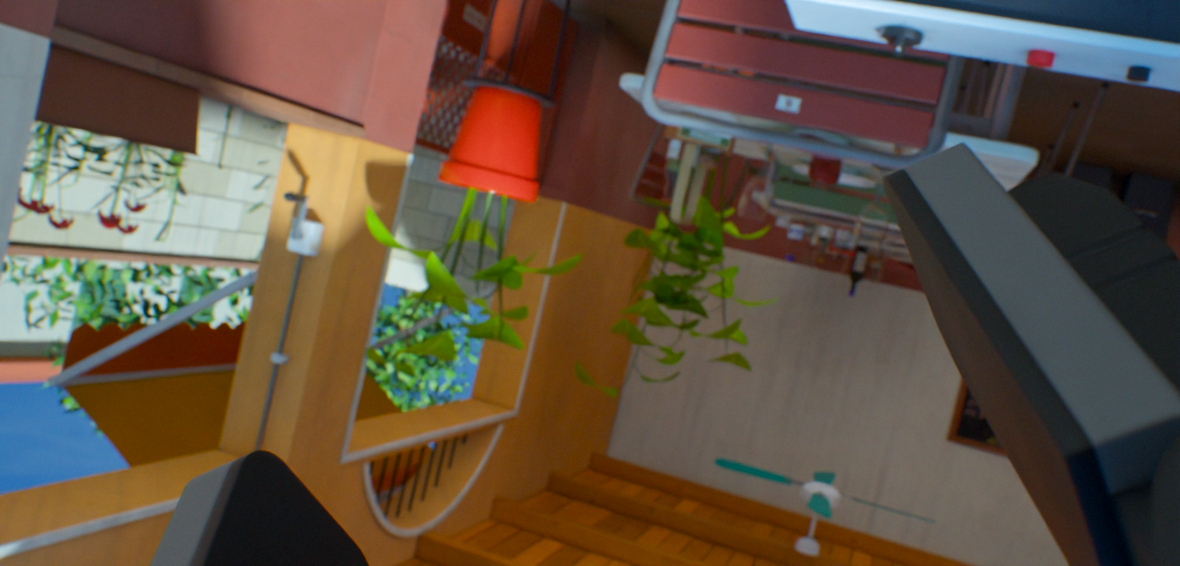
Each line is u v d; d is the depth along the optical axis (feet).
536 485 18.440
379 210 10.847
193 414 12.869
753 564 17.524
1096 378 0.184
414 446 13.104
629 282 21.238
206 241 21.138
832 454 21.453
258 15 8.282
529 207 16.424
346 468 11.510
